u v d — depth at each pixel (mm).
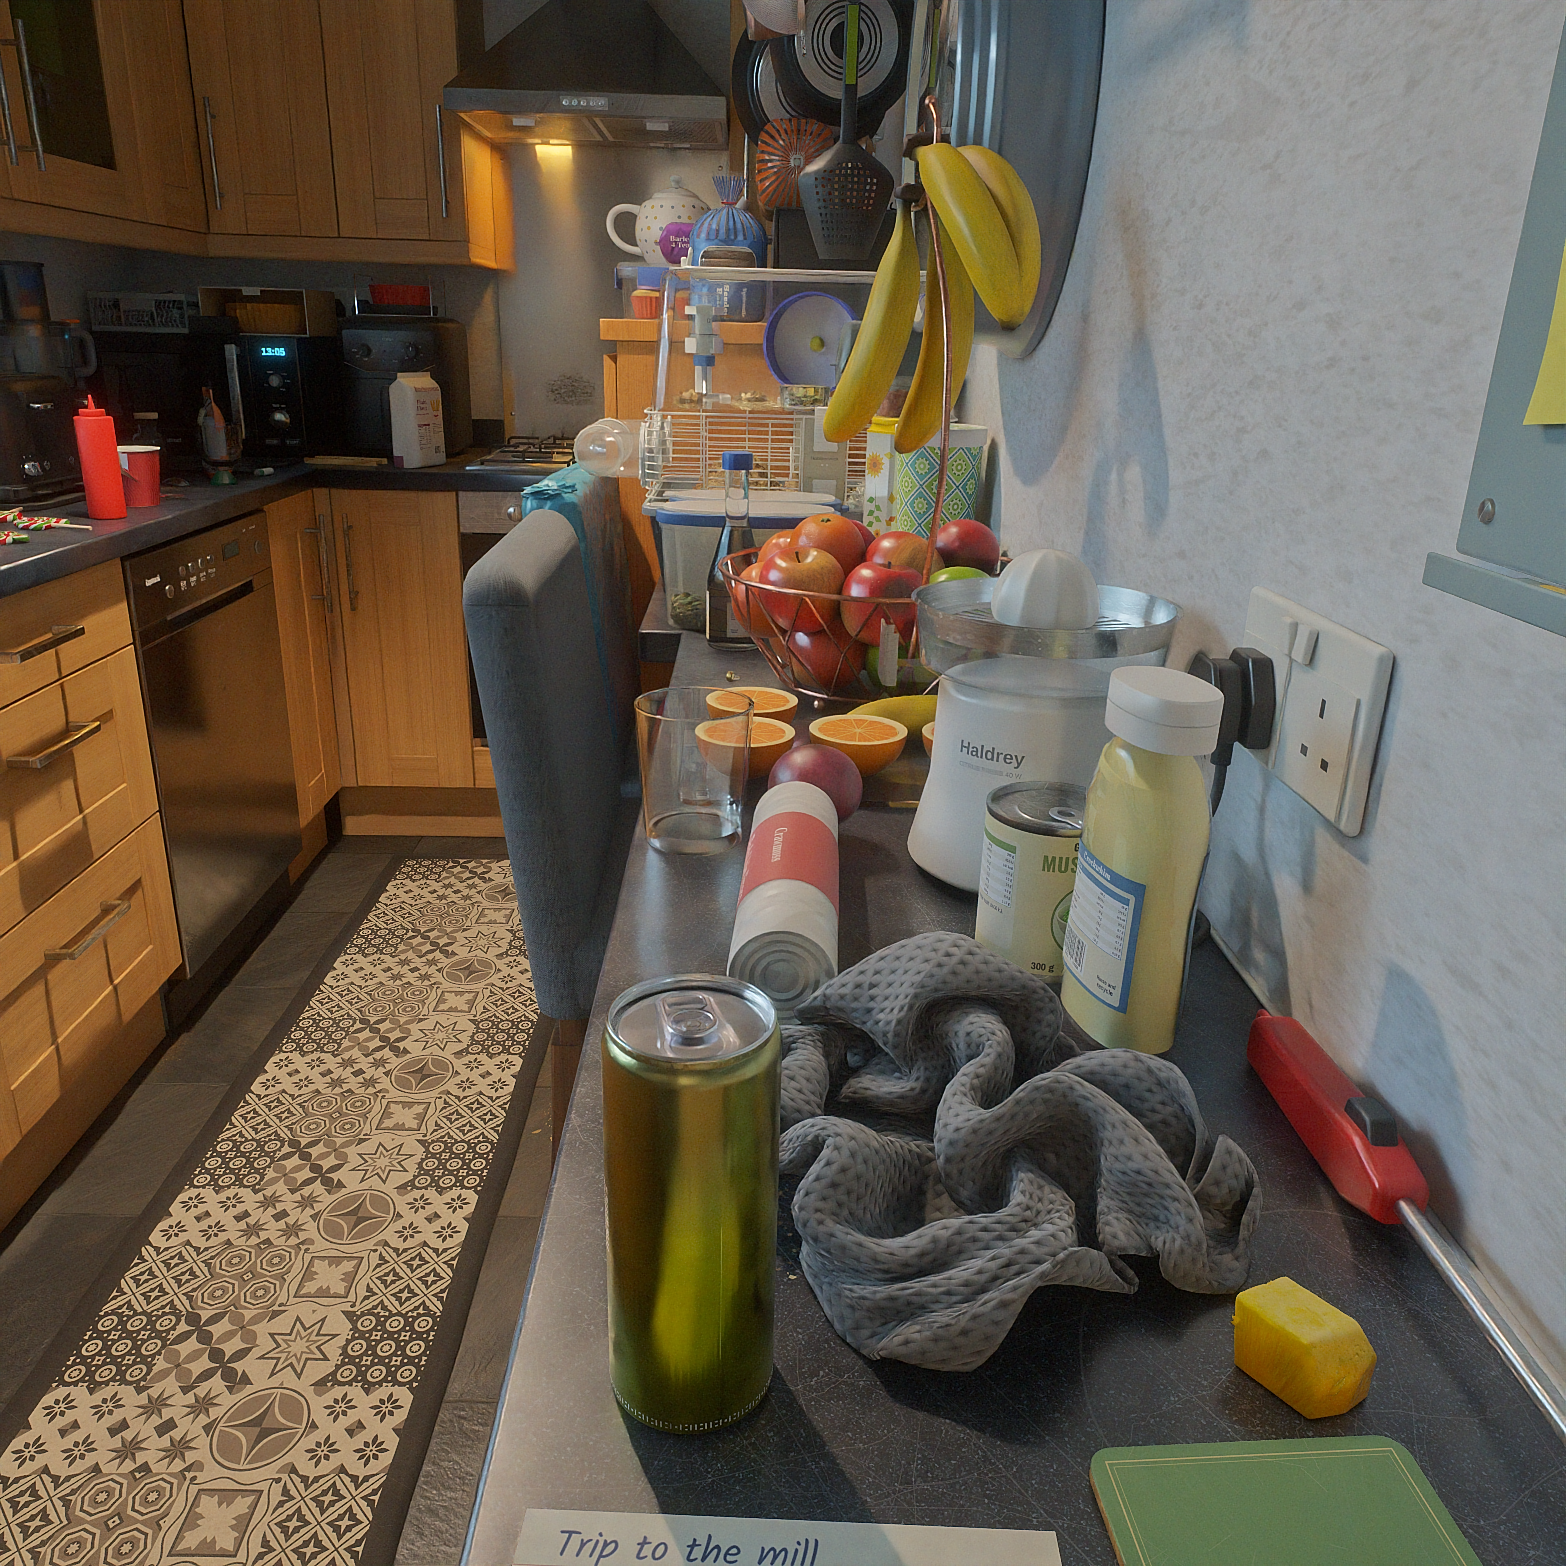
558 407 3317
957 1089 484
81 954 1858
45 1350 1552
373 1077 2127
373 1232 1765
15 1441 1423
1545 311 416
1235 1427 392
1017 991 541
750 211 2879
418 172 2835
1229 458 711
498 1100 2074
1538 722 429
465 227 2876
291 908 2735
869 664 1111
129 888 2000
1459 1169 472
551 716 1171
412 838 3124
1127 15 921
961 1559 346
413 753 3014
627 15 2814
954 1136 464
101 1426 1445
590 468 1821
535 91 2627
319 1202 1822
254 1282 1667
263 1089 2085
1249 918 672
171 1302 1630
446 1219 1795
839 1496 365
